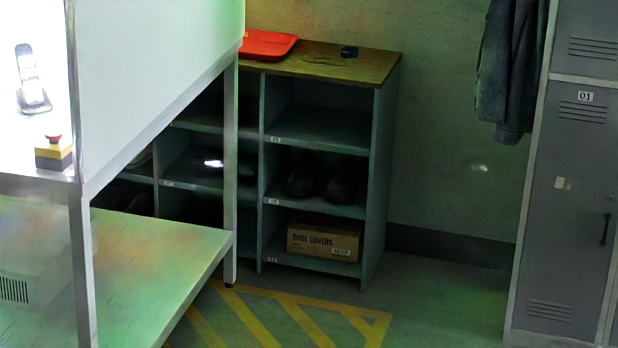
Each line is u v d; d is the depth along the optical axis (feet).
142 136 8.292
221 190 11.608
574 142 9.676
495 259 12.141
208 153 12.439
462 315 11.299
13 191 7.582
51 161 7.481
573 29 9.237
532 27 9.659
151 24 8.067
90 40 7.071
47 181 7.418
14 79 9.123
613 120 9.478
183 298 10.056
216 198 12.850
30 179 7.452
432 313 11.315
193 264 10.633
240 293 11.545
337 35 11.547
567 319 10.473
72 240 7.624
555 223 10.076
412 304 11.463
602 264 10.111
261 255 11.821
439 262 12.301
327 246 11.712
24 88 8.442
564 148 9.729
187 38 8.882
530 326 10.636
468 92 11.378
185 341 10.689
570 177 9.832
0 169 7.509
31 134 8.081
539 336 10.654
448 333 10.981
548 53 9.395
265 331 10.901
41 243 10.100
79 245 7.626
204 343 10.669
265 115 11.090
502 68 9.707
